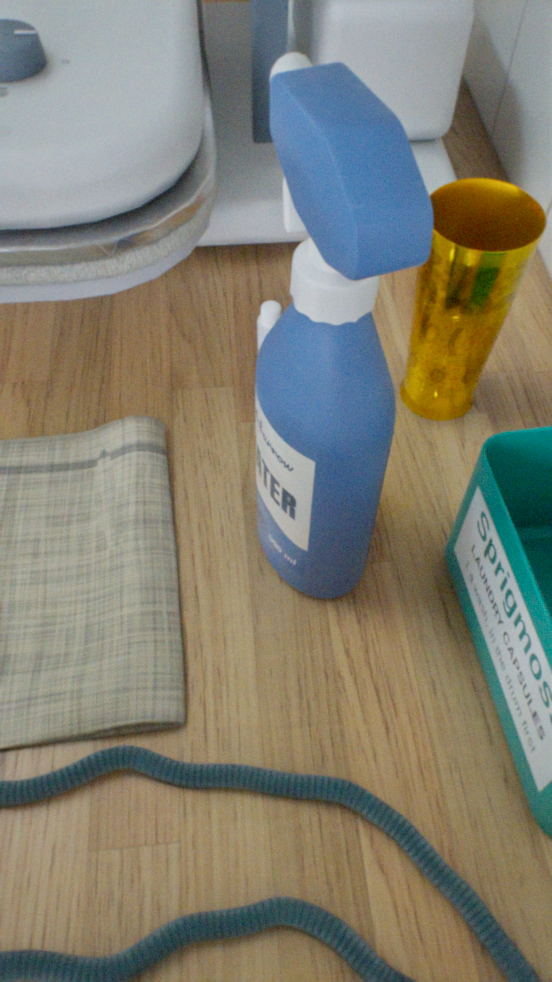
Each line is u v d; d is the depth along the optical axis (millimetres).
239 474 493
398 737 398
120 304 584
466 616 428
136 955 332
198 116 457
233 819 374
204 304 585
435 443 510
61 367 545
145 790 381
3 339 560
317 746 394
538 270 613
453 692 412
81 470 487
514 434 387
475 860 365
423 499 483
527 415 525
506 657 377
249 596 443
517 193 439
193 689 411
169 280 601
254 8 526
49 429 513
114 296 589
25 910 351
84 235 439
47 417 519
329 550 396
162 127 430
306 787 372
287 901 345
